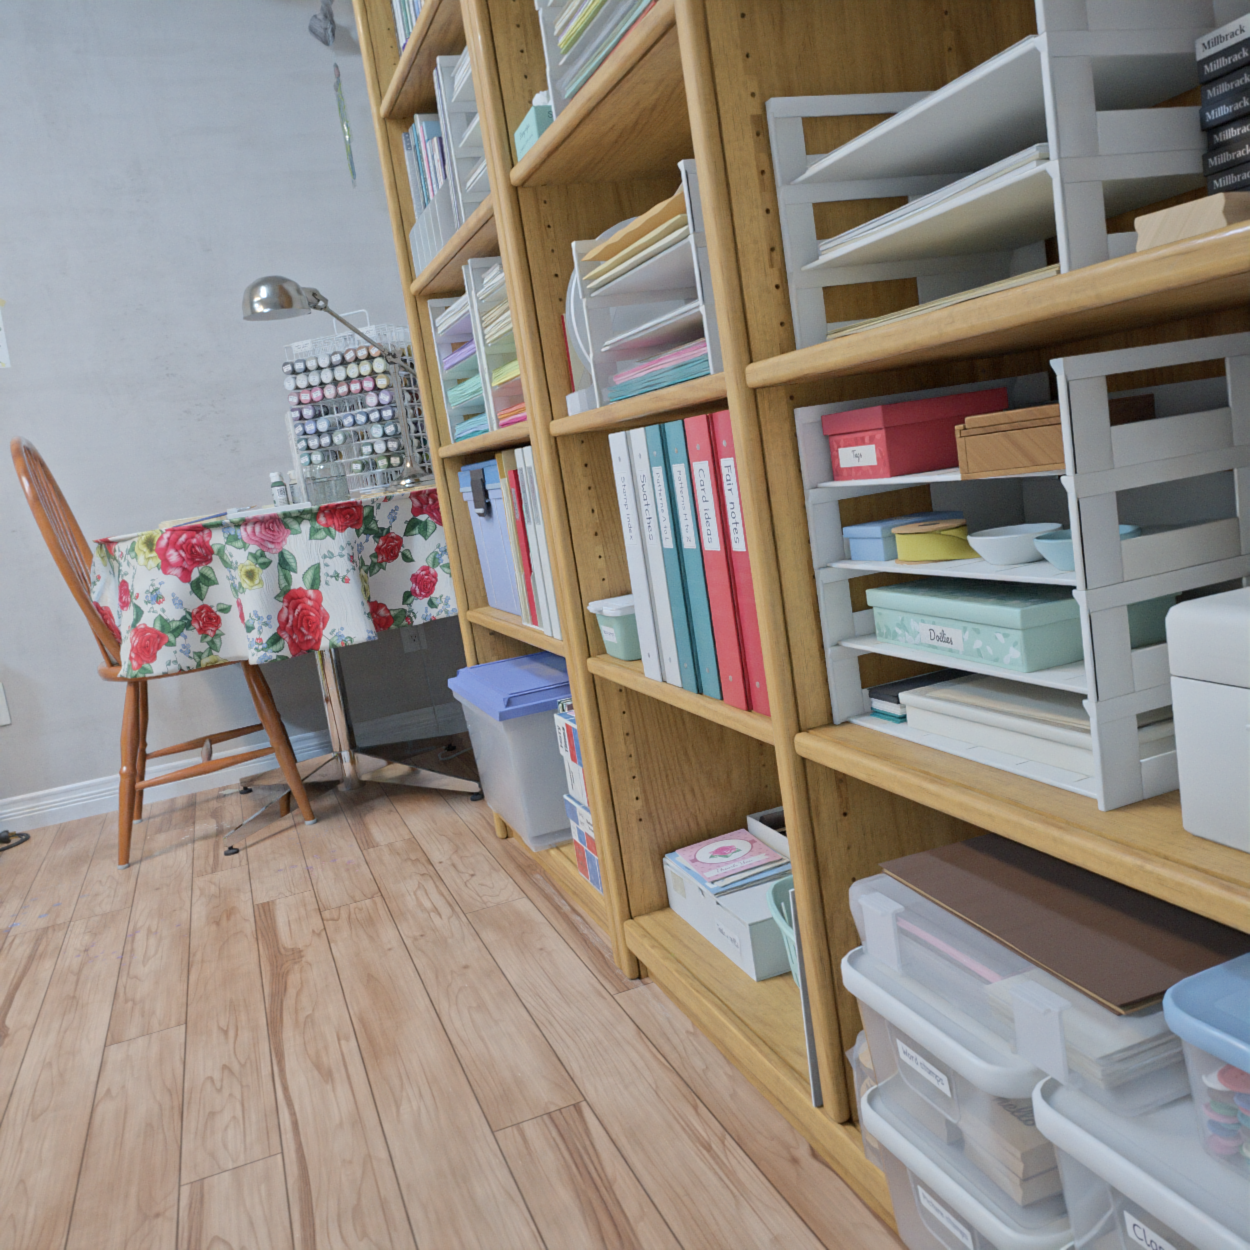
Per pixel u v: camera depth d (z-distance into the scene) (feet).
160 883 7.997
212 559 7.888
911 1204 2.866
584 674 5.210
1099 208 2.240
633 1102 4.401
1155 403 3.004
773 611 3.316
